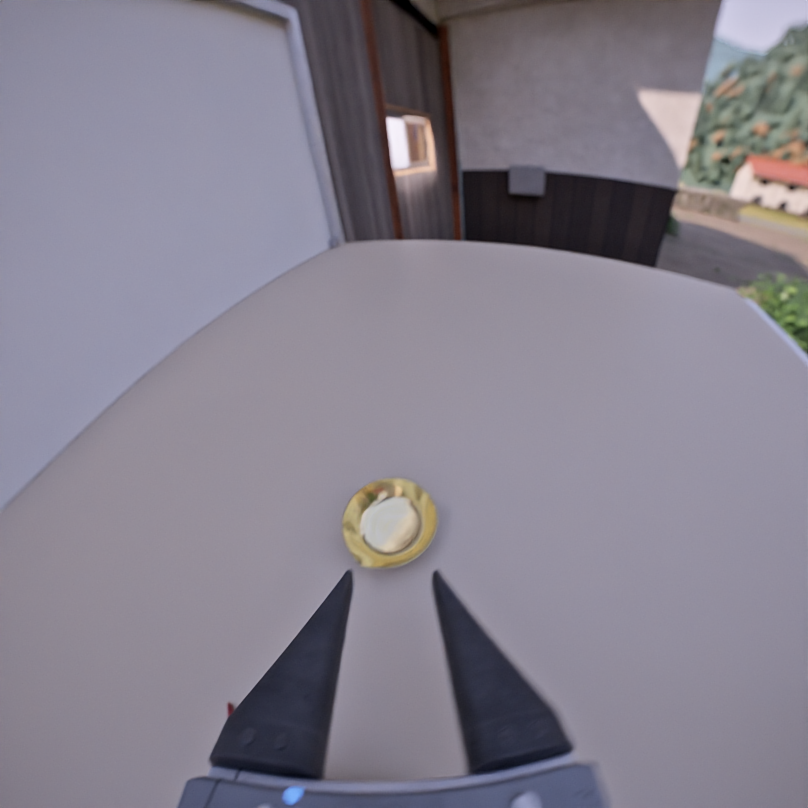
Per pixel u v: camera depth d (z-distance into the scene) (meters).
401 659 0.157
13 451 0.273
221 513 0.252
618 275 0.563
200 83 0.370
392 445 0.295
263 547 0.225
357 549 0.203
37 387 0.301
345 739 0.119
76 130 0.241
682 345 0.359
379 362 0.398
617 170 1.728
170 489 0.276
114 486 0.283
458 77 1.685
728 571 0.148
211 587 0.197
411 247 0.802
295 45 0.481
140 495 0.271
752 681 0.094
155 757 0.098
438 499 0.247
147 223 0.410
